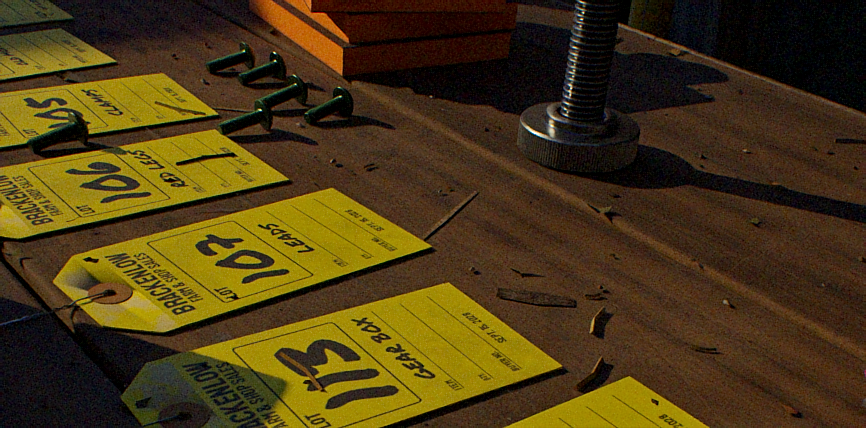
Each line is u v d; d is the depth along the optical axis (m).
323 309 0.352
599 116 0.463
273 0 0.590
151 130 0.466
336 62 0.541
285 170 0.442
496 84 0.547
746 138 0.508
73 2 0.611
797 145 0.504
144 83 0.509
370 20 0.536
